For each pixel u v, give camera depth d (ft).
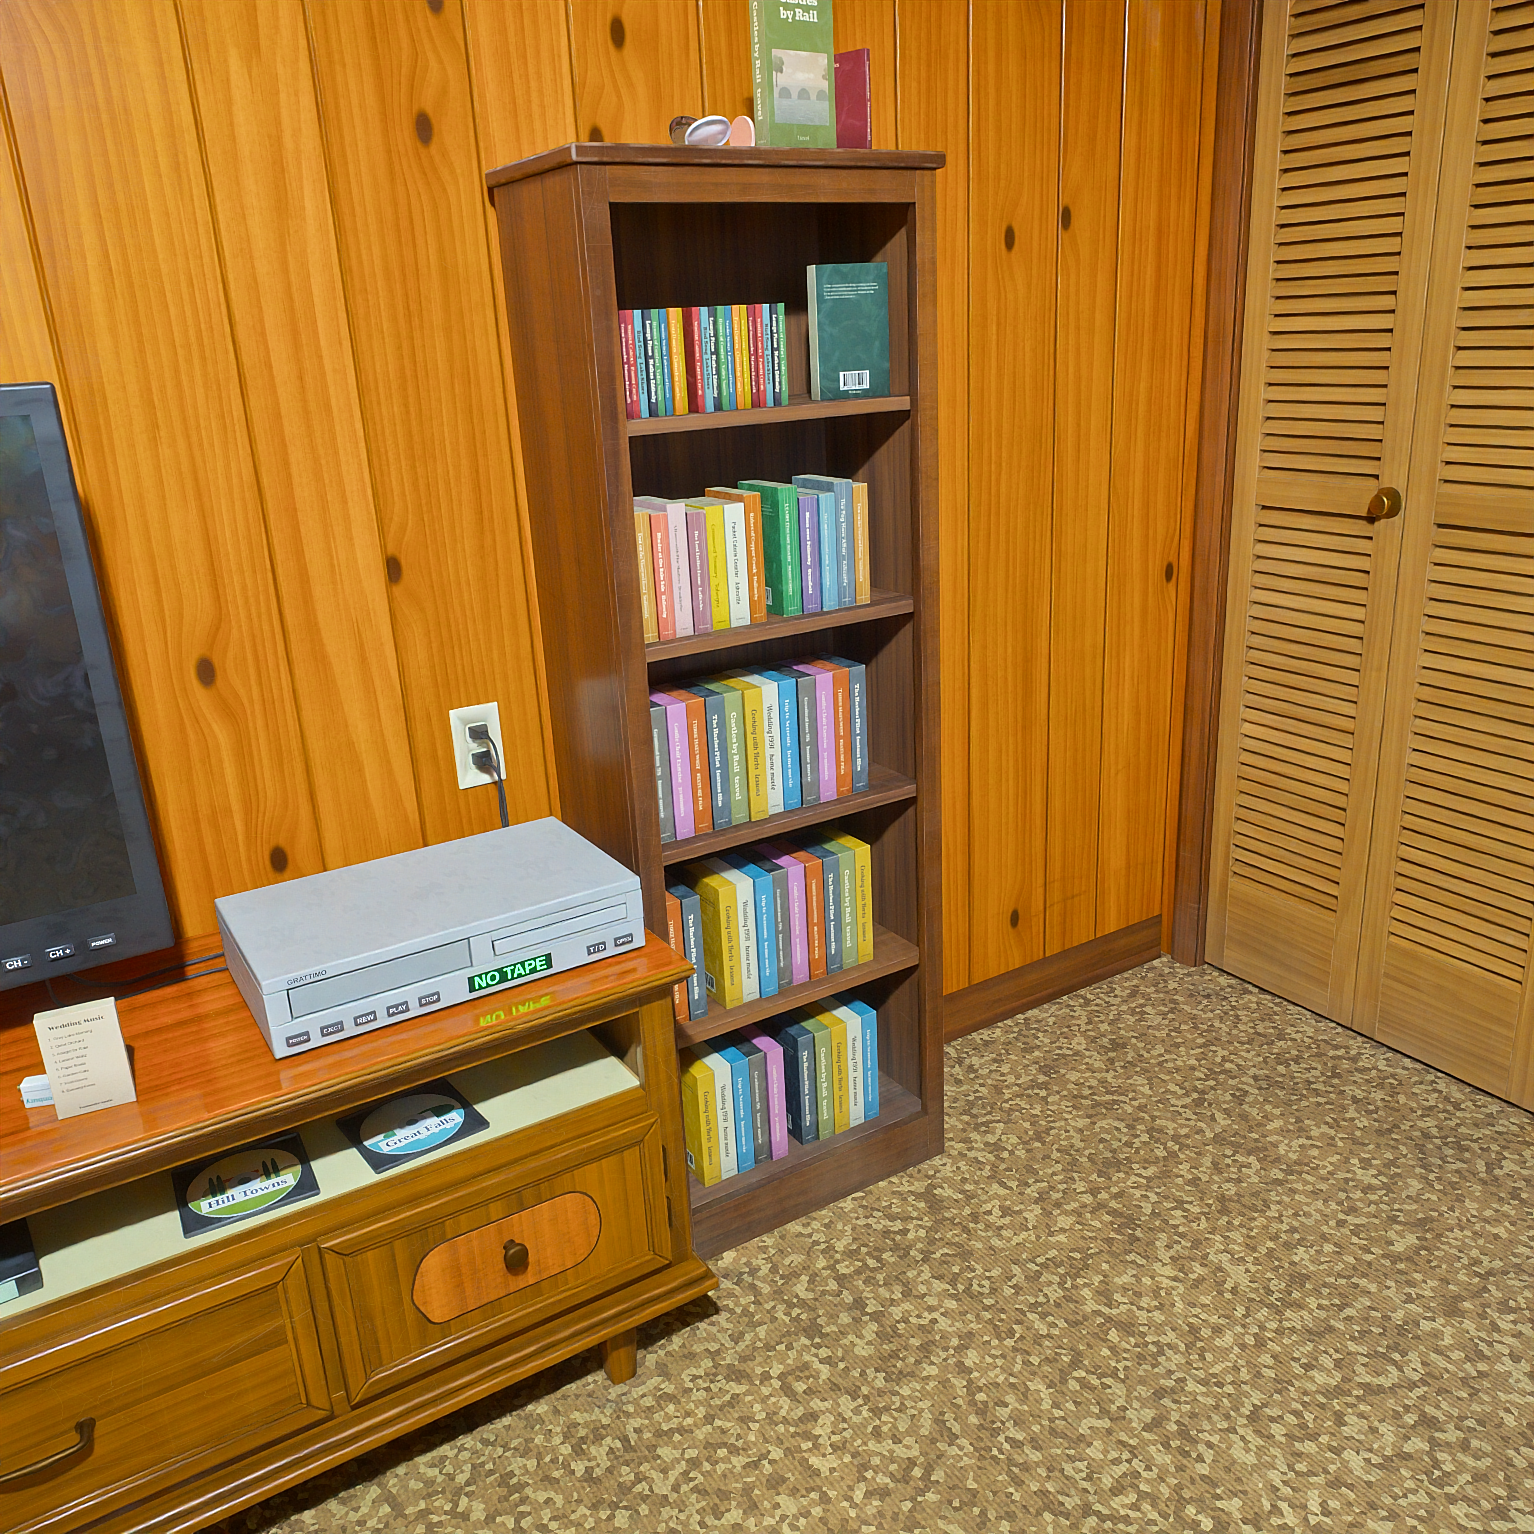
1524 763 6.770
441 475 5.692
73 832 4.472
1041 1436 5.278
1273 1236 6.332
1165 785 8.774
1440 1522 4.824
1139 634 8.277
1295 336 7.372
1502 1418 5.252
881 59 6.323
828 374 5.766
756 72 5.172
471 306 5.582
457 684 5.965
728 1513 5.008
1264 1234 6.349
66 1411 4.264
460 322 5.574
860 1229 6.527
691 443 6.153
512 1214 4.996
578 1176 5.119
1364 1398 5.380
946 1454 5.218
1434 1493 4.941
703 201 5.014
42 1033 4.130
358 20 5.086
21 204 4.662
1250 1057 7.829
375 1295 4.768
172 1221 4.622
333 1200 4.694
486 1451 5.342
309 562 5.489
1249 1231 6.374
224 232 5.022
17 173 4.634
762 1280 6.214
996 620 7.608
